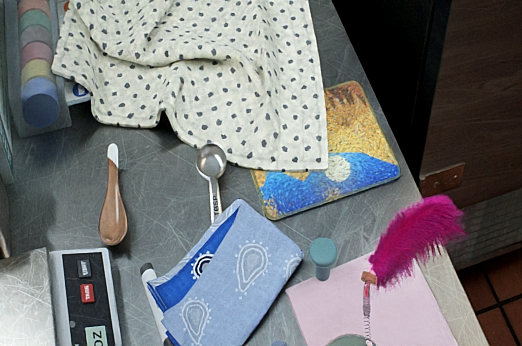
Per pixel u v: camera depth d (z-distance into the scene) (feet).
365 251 2.859
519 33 4.318
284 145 3.138
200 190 3.030
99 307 2.623
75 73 3.155
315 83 3.356
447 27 4.098
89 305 2.615
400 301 2.721
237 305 2.687
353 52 3.502
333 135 3.191
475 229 5.649
